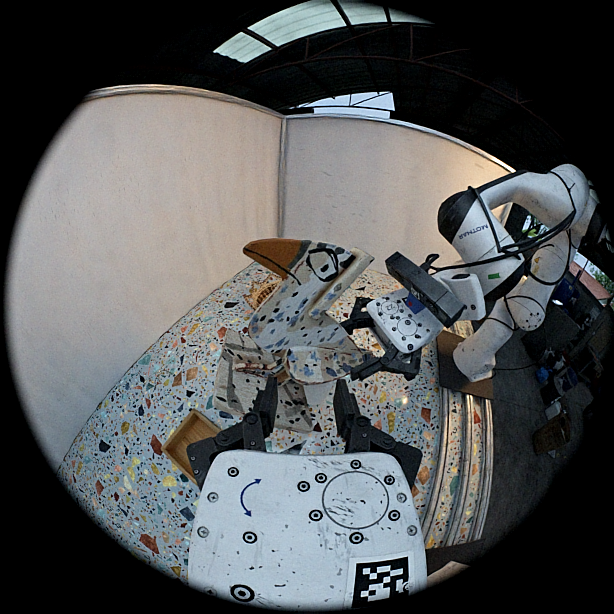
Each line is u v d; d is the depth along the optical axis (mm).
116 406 300
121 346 377
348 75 1575
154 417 329
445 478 237
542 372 1120
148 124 195
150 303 469
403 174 647
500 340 356
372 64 1119
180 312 615
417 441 355
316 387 357
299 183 882
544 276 197
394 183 693
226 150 499
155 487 183
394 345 213
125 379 379
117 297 343
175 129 278
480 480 204
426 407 432
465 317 202
